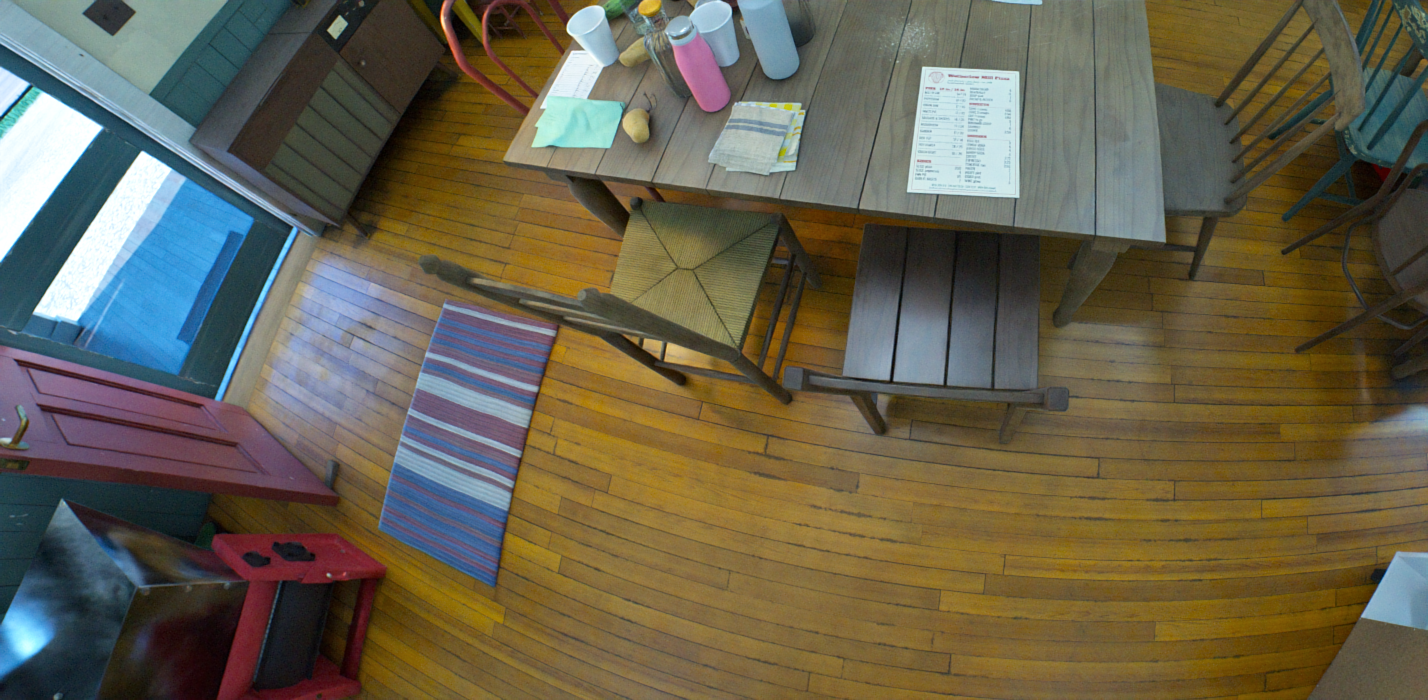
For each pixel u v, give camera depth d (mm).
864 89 1133
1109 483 1426
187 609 455
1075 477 1434
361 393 1333
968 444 1474
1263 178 1237
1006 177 1038
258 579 655
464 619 1043
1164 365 1604
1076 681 1145
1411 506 1353
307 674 732
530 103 2018
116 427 585
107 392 651
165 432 727
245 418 1129
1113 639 1204
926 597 1256
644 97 1109
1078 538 1348
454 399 1382
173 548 525
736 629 1170
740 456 1416
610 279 1656
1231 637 1193
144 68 829
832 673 1133
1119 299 1709
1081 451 1472
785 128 1054
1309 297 1723
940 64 1175
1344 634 1169
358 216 1688
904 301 1219
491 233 1706
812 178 1023
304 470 1118
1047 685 1139
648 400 1472
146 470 555
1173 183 1405
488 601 1089
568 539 1231
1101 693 1126
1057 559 1318
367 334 1446
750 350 1576
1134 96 1153
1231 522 1363
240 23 1159
